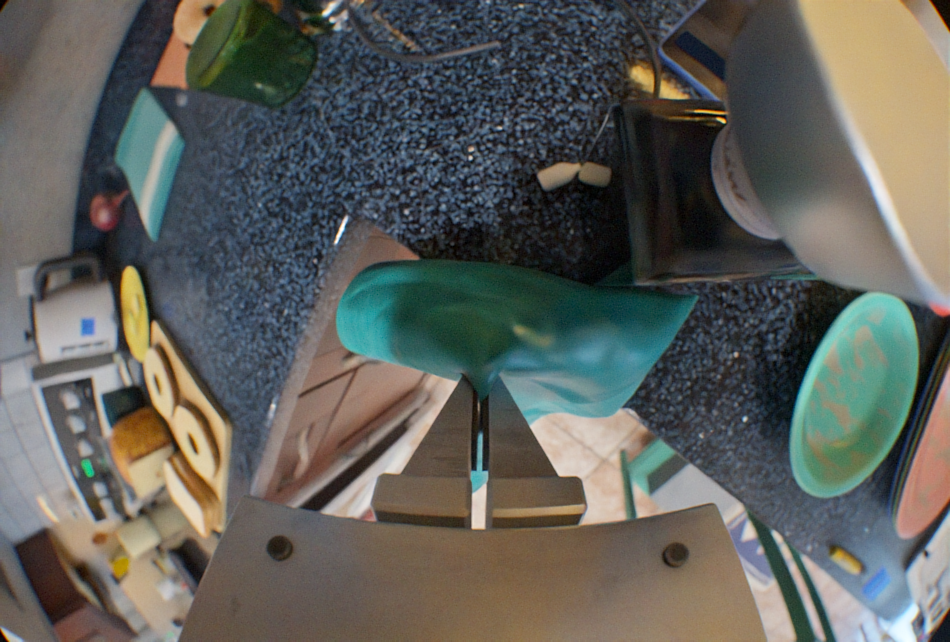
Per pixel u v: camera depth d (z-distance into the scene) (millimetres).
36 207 234
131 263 394
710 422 174
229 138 264
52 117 181
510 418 106
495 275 146
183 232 311
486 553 60
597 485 1139
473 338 120
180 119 297
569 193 182
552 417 1154
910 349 84
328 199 233
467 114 191
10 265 206
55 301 277
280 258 258
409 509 74
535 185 187
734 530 966
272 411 297
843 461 121
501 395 117
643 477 933
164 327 357
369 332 162
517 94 180
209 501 353
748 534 944
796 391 150
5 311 213
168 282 340
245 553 53
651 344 133
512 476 85
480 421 119
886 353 106
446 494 77
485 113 188
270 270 264
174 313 343
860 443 116
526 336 120
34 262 272
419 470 87
